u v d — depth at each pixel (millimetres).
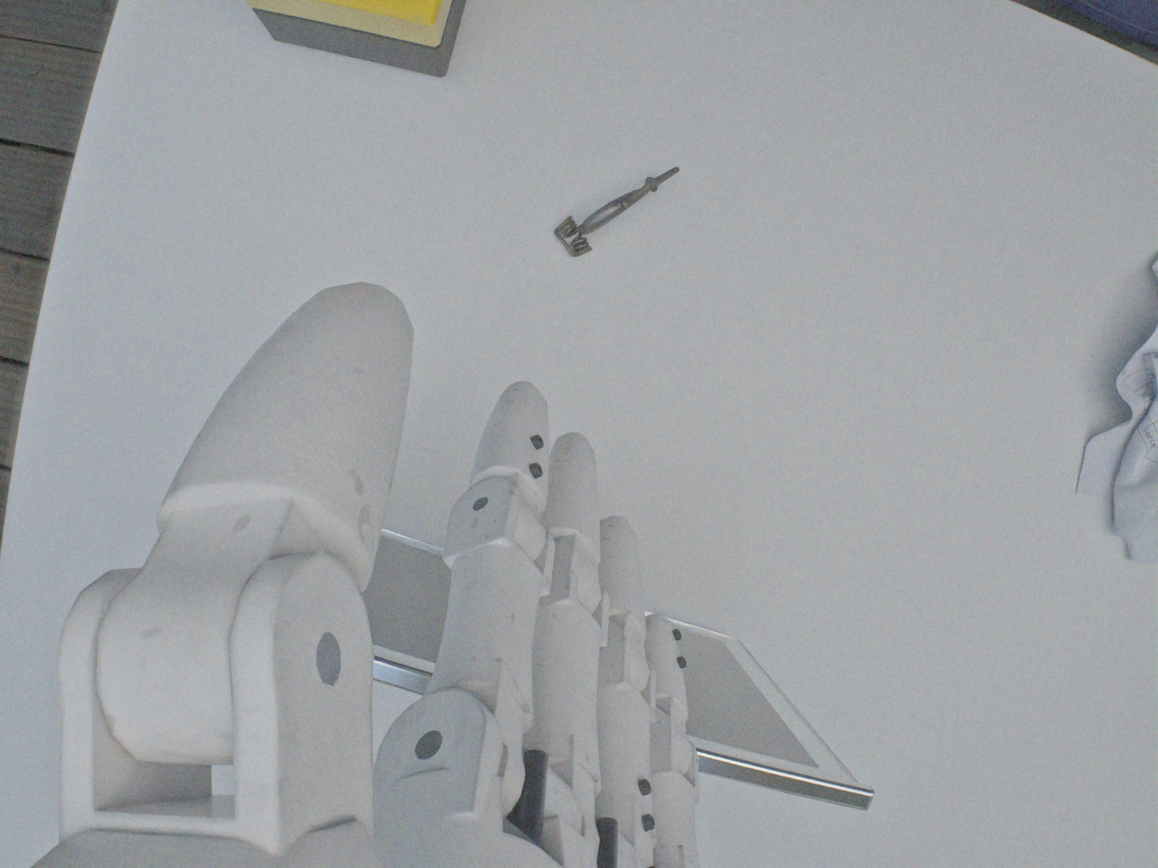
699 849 336
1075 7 322
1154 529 332
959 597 338
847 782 198
